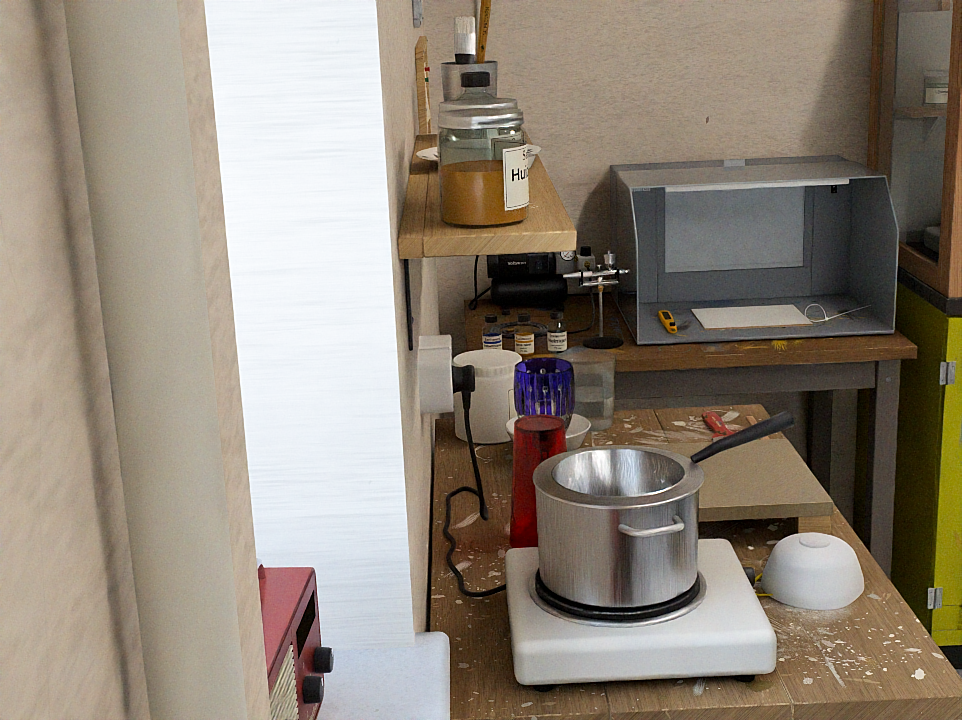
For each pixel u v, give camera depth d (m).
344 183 1.136
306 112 1.119
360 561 1.230
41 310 0.187
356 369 1.180
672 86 3.294
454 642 1.511
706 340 2.936
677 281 3.248
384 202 1.141
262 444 1.197
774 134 3.333
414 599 1.302
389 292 1.162
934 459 2.963
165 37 0.191
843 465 3.577
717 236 3.228
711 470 1.828
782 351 2.860
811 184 2.955
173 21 0.193
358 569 1.232
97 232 0.198
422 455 1.715
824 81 3.301
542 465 1.489
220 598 0.215
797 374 2.905
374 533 1.223
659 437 2.136
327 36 1.102
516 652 1.376
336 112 1.119
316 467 1.204
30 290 0.182
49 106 0.195
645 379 2.899
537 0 3.230
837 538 1.606
